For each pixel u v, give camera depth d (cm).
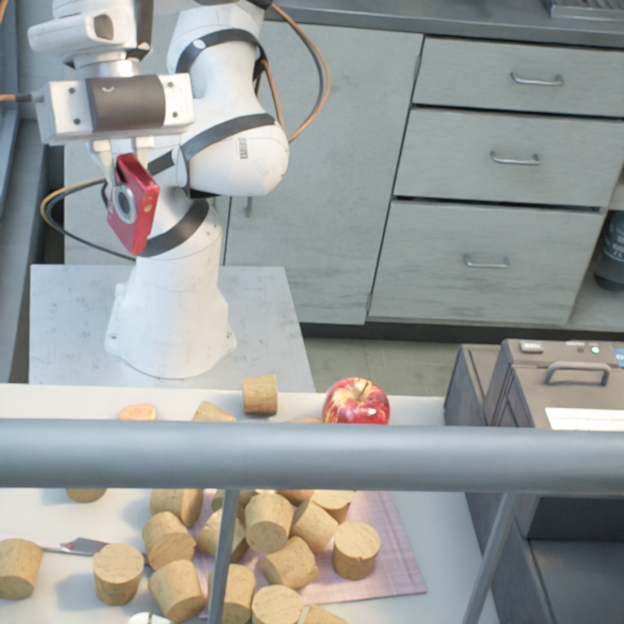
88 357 164.8
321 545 116.4
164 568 110.5
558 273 277.9
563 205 287.3
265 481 37.5
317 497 120.4
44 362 162.8
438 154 254.2
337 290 274.0
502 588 115.4
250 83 152.0
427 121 248.9
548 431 39.6
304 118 245.2
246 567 111.4
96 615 110.8
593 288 303.9
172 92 115.0
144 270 156.5
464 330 294.9
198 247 152.9
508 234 269.3
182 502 117.1
